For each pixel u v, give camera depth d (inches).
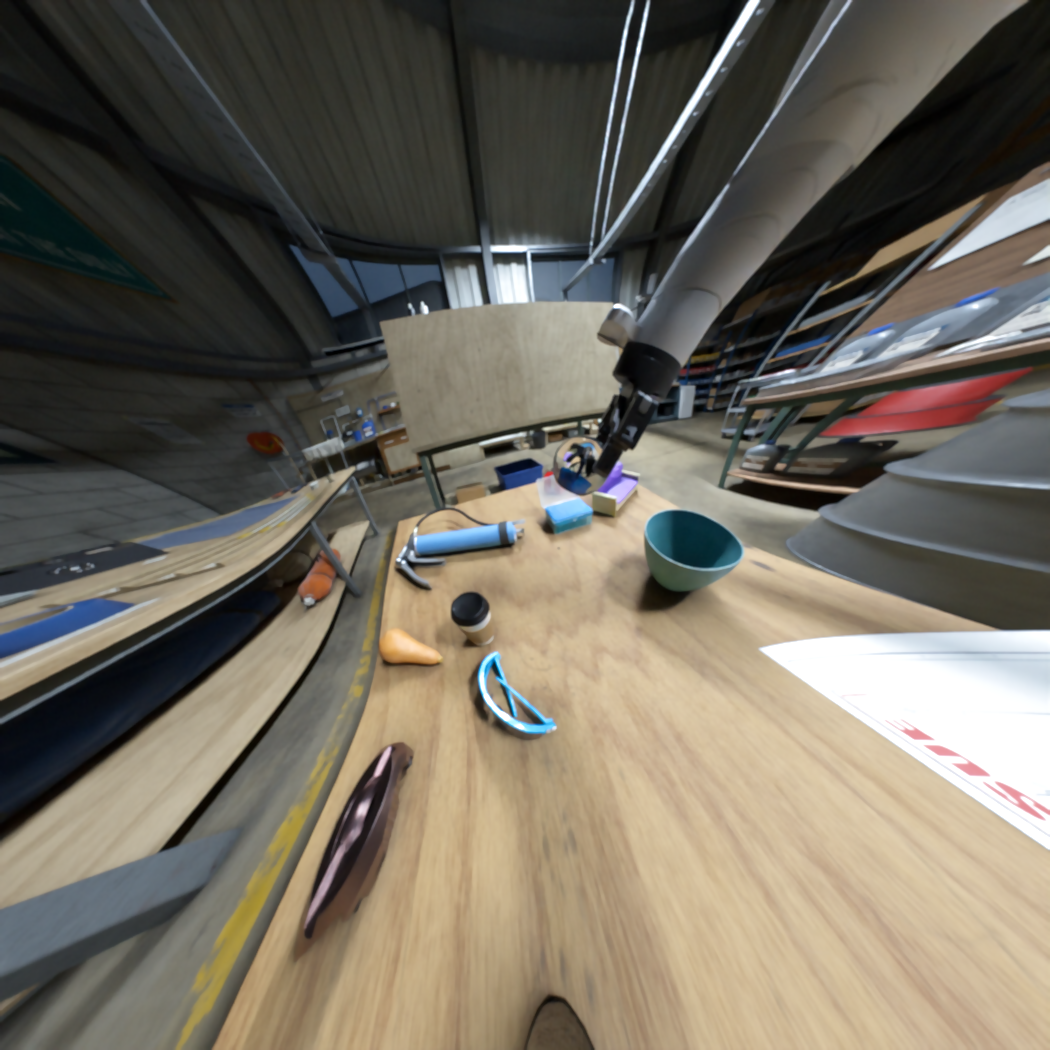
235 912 26.47
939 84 170.82
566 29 108.27
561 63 110.54
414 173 104.23
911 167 187.92
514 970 7.09
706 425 164.42
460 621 12.65
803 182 6.15
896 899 7.75
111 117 92.67
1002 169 176.88
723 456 104.04
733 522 59.64
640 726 9.20
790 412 68.30
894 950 7.41
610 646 12.94
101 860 27.33
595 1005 6.86
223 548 33.32
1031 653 11.97
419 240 109.93
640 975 6.95
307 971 7.90
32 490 105.26
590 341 60.43
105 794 31.15
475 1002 7.06
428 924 7.59
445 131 104.10
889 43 5.69
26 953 22.93
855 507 41.40
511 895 7.47
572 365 62.65
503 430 65.87
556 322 55.47
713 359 185.14
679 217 145.55
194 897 28.07
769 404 59.73
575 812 7.97
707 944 7.11
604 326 8.24
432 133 103.25
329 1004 7.59
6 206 92.67
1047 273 54.04
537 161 114.68
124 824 28.53
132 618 23.50
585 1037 6.61
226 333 107.96
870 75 5.77
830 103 5.88
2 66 90.78
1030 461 33.80
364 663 40.88
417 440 59.90
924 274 58.44
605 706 9.94
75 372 104.10
